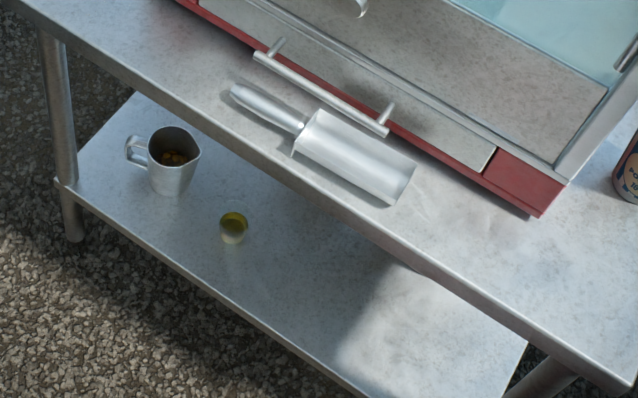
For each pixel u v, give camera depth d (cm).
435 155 102.9
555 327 94.4
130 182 157.1
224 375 165.1
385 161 102.3
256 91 103.8
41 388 160.1
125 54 108.6
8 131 189.7
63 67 128.2
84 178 156.5
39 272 172.5
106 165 158.5
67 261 174.4
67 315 168.3
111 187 156.1
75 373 162.3
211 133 106.5
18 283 170.8
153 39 110.4
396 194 101.1
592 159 107.4
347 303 148.6
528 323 94.7
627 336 94.8
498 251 98.9
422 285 152.0
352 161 103.1
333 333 145.4
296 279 150.1
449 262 97.4
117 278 173.6
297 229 155.5
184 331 169.0
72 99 196.1
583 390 171.2
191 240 152.0
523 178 96.6
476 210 101.6
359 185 99.3
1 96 194.5
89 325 167.7
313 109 107.1
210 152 162.4
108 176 157.3
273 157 102.6
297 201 158.6
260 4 102.8
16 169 184.7
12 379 160.4
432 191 102.4
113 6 112.7
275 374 166.3
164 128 151.8
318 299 148.5
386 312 148.5
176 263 149.4
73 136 144.6
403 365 143.6
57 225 178.6
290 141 104.1
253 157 104.5
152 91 107.9
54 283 171.6
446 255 97.9
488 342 147.5
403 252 99.4
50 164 186.3
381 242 100.7
